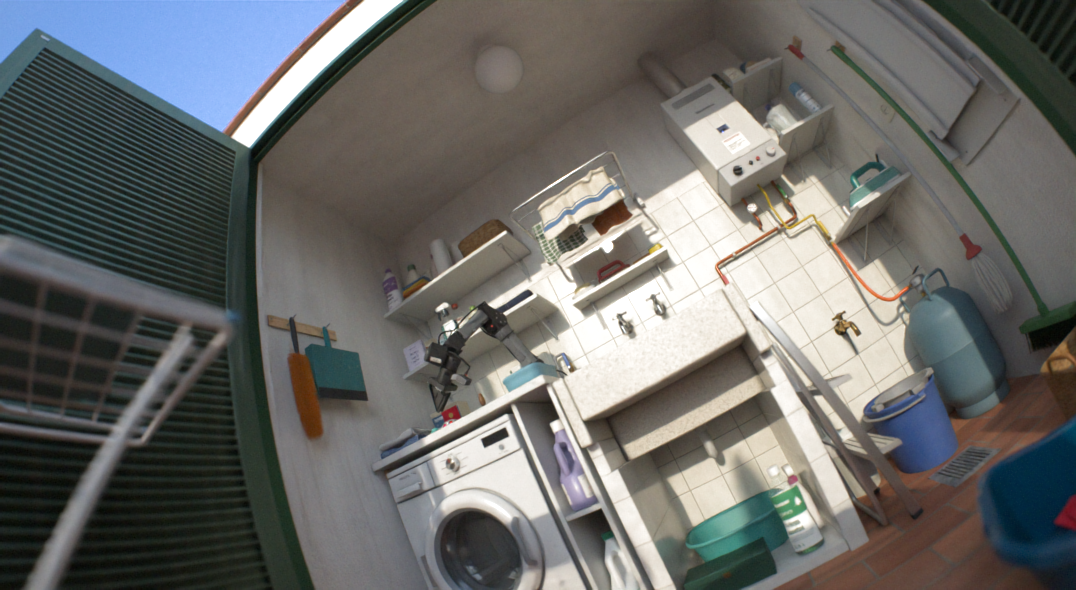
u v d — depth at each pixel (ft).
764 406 4.458
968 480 2.406
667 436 4.340
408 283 7.109
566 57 5.970
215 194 3.381
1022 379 3.051
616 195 5.083
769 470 3.492
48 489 0.997
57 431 1.217
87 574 0.983
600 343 6.078
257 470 2.570
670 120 5.909
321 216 6.227
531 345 6.465
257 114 4.455
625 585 3.477
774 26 4.766
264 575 2.112
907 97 3.073
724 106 5.480
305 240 5.575
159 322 2.299
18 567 0.626
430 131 6.164
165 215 2.673
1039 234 2.279
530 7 4.926
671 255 6.008
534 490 3.893
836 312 4.967
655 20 5.869
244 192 3.790
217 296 2.968
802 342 5.057
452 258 6.966
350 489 4.123
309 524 3.370
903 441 3.420
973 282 3.605
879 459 2.815
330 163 5.721
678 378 4.302
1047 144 1.781
